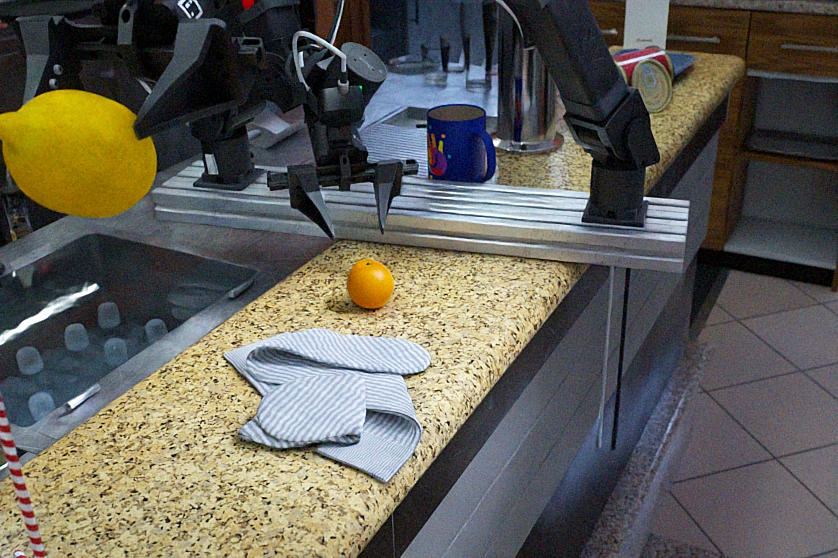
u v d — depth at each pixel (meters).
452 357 0.885
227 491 0.720
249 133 1.596
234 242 1.281
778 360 2.620
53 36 0.590
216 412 0.815
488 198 1.132
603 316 1.358
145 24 0.606
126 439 0.784
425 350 0.889
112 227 1.340
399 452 0.750
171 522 0.690
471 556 1.033
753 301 2.930
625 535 1.640
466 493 0.979
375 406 0.787
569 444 1.324
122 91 2.926
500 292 0.999
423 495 0.848
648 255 1.032
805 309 2.875
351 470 0.738
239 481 0.730
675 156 1.431
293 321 0.956
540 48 0.931
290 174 1.006
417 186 1.175
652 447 1.847
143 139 0.551
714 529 2.024
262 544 0.667
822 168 2.829
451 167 1.246
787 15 2.675
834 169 2.814
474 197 1.136
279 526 0.683
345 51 1.039
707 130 1.759
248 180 1.195
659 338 1.855
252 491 0.719
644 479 1.762
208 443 0.775
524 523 1.196
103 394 0.953
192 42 0.562
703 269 3.138
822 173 3.102
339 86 0.974
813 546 1.969
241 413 0.813
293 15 1.086
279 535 0.674
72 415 0.922
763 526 2.028
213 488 0.724
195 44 0.561
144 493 0.721
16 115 0.509
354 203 1.135
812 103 3.025
